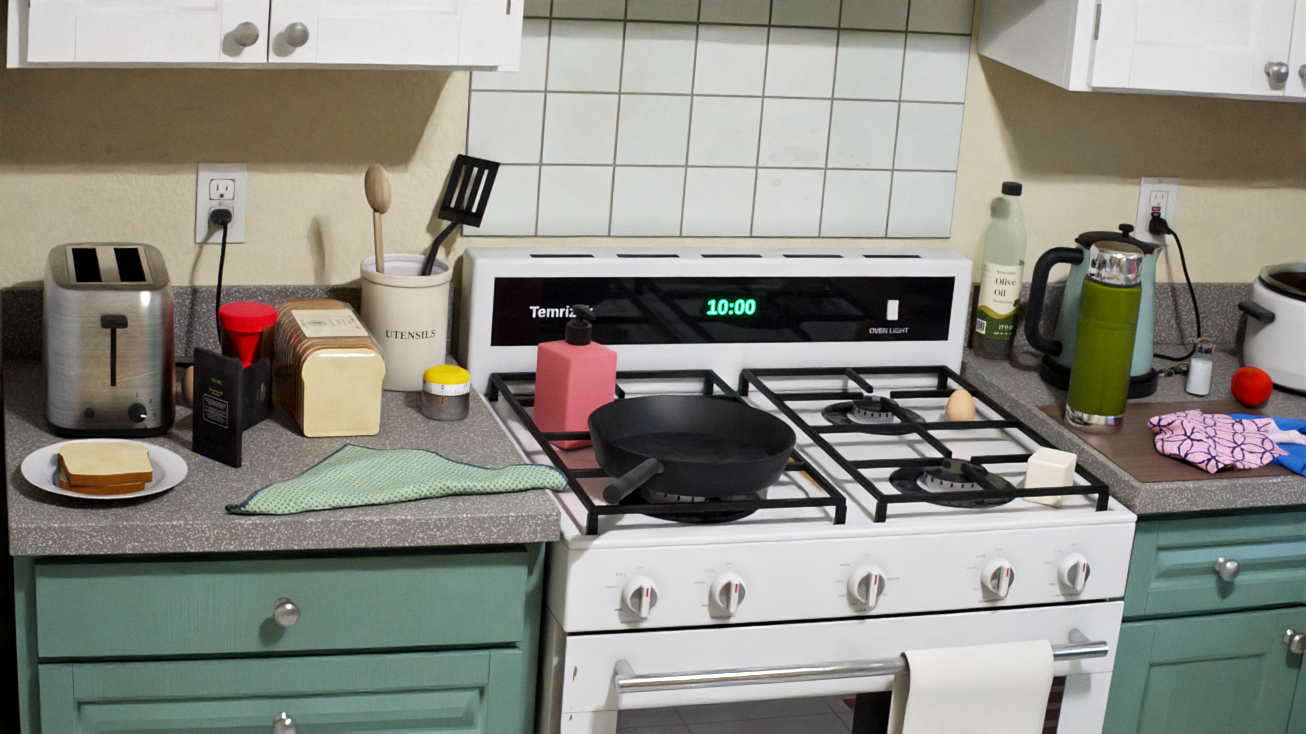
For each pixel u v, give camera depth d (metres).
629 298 3.062
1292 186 3.451
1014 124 3.268
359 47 2.620
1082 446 2.908
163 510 2.426
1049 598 2.744
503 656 2.602
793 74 3.134
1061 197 3.328
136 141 2.892
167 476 2.490
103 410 2.615
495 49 2.670
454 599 2.561
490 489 2.557
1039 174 3.306
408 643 2.560
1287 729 3.009
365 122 2.979
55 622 2.424
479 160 2.995
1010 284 3.229
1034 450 2.982
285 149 2.957
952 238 3.293
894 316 3.183
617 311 3.063
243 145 2.938
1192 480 2.800
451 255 3.071
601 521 2.620
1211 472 2.820
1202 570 2.878
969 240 3.303
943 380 3.229
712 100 3.109
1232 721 2.974
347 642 2.537
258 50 2.584
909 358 3.221
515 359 3.040
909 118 3.207
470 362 3.024
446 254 3.068
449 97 3.003
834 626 2.654
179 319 2.960
